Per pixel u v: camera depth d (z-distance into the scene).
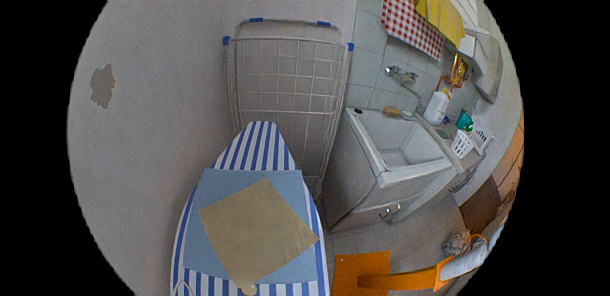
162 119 0.257
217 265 0.174
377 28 0.502
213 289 0.122
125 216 0.088
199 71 0.410
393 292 0.393
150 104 0.207
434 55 0.458
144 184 0.176
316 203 0.825
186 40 0.289
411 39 0.431
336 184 0.859
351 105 0.788
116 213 0.065
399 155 0.881
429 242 0.680
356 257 0.756
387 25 0.411
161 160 0.251
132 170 0.146
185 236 0.203
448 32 0.239
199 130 0.457
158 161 0.239
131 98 0.144
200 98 0.447
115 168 0.097
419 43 0.436
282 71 0.659
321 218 1.061
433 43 0.414
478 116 0.722
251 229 0.258
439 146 0.578
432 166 0.451
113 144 0.099
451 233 0.580
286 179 0.377
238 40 0.490
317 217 0.298
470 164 0.389
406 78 0.591
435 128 0.658
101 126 0.066
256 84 0.693
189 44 0.311
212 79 0.522
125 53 0.092
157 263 0.108
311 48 0.591
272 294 0.144
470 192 0.712
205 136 0.505
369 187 0.498
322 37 0.557
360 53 0.595
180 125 0.340
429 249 0.614
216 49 0.501
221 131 0.668
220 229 0.243
